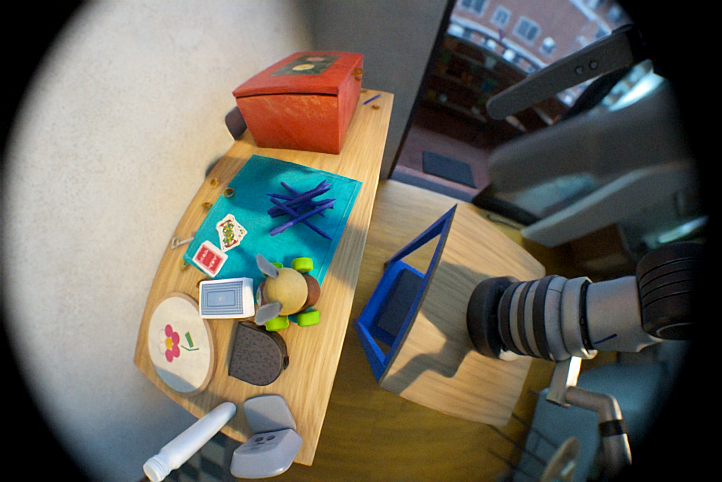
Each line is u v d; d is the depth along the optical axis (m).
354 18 0.367
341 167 0.309
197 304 0.188
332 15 0.362
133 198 0.151
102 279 0.107
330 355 0.189
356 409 0.681
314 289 0.184
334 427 0.629
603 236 0.608
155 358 0.142
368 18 0.361
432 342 0.246
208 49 0.160
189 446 0.058
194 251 0.225
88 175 0.072
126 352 0.130
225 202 0.264
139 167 0.148
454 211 0.358
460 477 0.420
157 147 0.168
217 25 0.139
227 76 0.237
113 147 0.096
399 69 0.540
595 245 0.682
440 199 1.243
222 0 0.106
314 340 0.195
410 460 0.528
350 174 0.303
